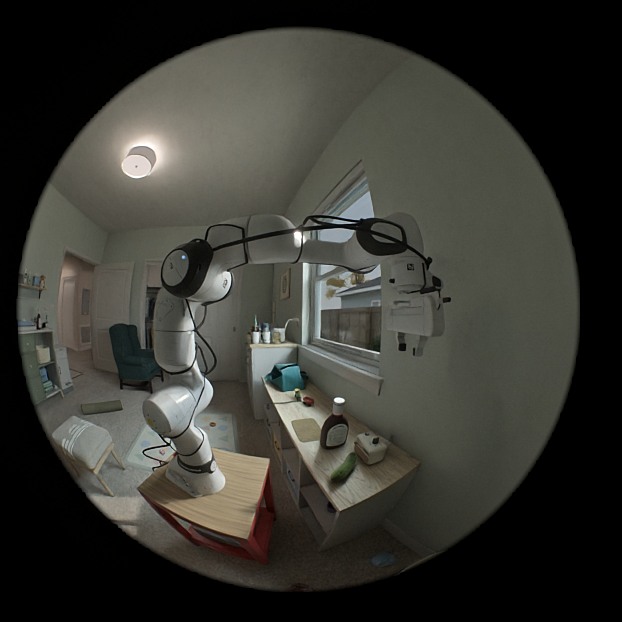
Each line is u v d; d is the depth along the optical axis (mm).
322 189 1301
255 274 3001
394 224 300
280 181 1747
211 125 789
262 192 1952
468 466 203
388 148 564
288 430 724
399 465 402
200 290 310
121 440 677
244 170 1499
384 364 704
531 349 141
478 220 287
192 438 309
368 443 493
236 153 1219
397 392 609
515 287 203
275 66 299
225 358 2834
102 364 1764
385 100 416
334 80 424
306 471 581
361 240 320
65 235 680
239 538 145
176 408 284
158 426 232
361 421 791
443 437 352
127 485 294
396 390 617
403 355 609
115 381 1635
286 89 536
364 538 284
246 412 1851
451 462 274
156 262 2386
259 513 448
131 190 1204
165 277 261
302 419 828
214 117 708
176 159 1065
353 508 277
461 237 363
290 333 2031
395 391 621
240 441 1281
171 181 1377
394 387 630
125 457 527
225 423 1533
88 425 341
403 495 378
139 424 1030
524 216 121
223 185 1709
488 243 273
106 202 1120
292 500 659
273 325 2882
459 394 351
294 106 716
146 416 231
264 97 601
